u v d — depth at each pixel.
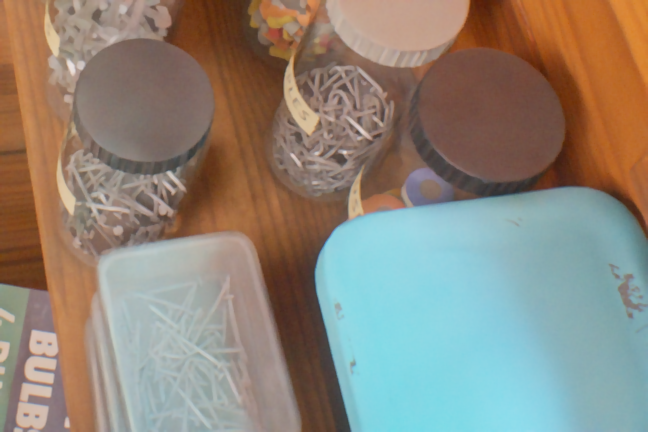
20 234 1.180
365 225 0.723
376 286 0.711
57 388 0.953
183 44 1.046
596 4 0.781
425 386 0.688
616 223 0.739
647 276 0.726
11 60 1.261
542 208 0.739
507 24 0.894
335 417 0.919
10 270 1.163
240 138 1.012
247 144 1.011
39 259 1.171
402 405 0.682
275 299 0.955
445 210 0.732
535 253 0.730
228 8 1.066
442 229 0.726
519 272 0.724
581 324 0.713
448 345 0.700
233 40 1.052
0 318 0.973
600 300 0.721
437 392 0.687
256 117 1.022
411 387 0.687
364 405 0.676
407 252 0.722
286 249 0.974
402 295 0.710
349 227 0.721
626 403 0.695
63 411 0.946
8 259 1.168
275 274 0.964
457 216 0.731
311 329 0.947
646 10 0.731
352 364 0.685
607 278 0.727
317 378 0.931
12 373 0.955
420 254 0.722
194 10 1.062
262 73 1.041
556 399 0.692
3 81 1.249
